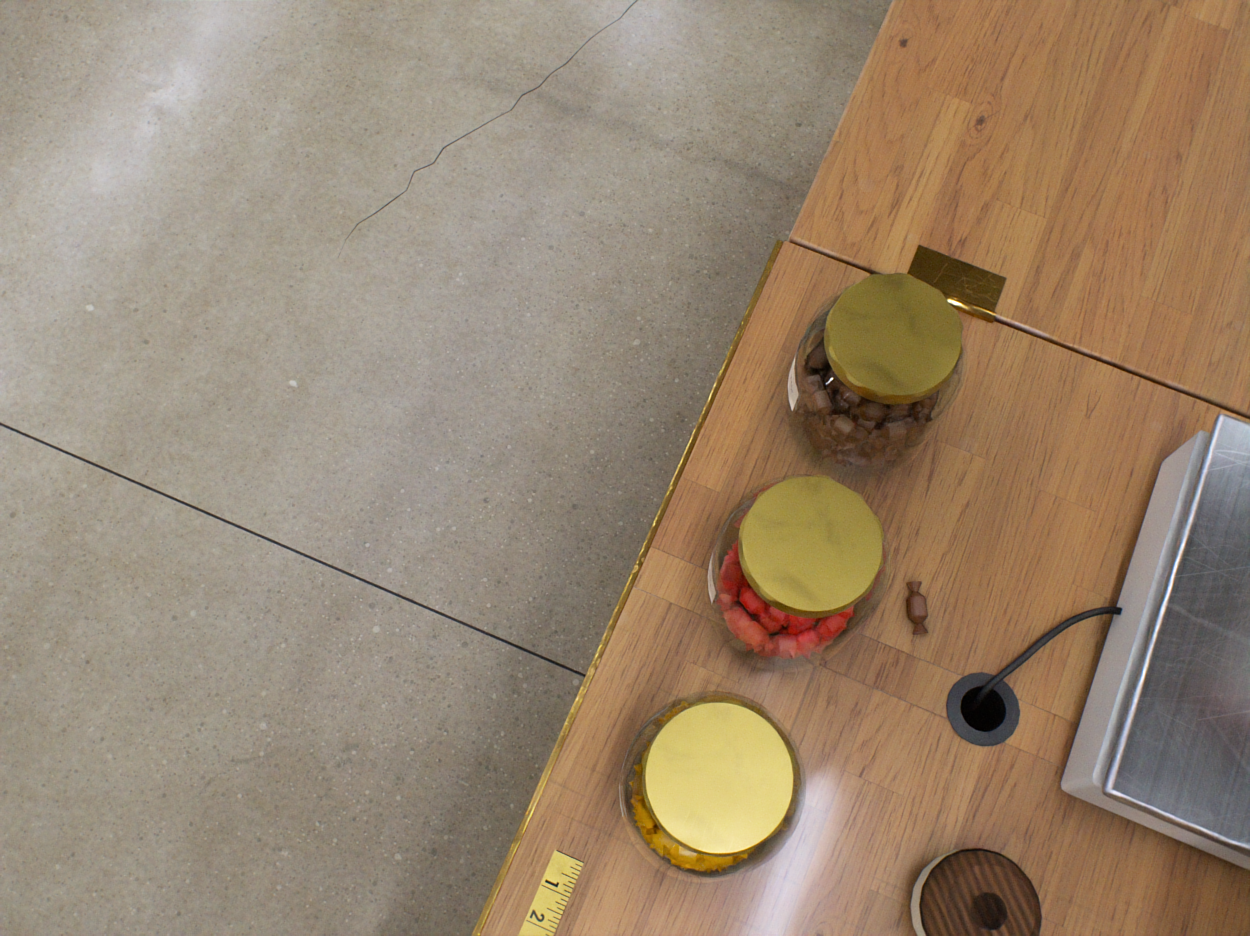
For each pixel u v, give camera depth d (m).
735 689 0.981
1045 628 1.000
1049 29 1.169
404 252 2.113
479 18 2.255
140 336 2.060
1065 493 1.034
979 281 1.089
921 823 0.953
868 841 0.949
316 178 2.152
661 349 2.068
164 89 2.200
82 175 2.147
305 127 2.182
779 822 0.805
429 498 1.985
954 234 1.104
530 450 2.012
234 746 1.865
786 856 0.944
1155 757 0.875
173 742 1.866
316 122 2.185
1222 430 0.948
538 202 2.145
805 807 0.955
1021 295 1.087
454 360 2.056
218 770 1.855
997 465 1.040
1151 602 0.927
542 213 2.139
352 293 2.089
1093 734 0.923
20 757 1.856
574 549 1.964
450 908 1.802
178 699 1.885
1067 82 1.152
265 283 2.092
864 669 0.988
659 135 2.188
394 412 2.027
